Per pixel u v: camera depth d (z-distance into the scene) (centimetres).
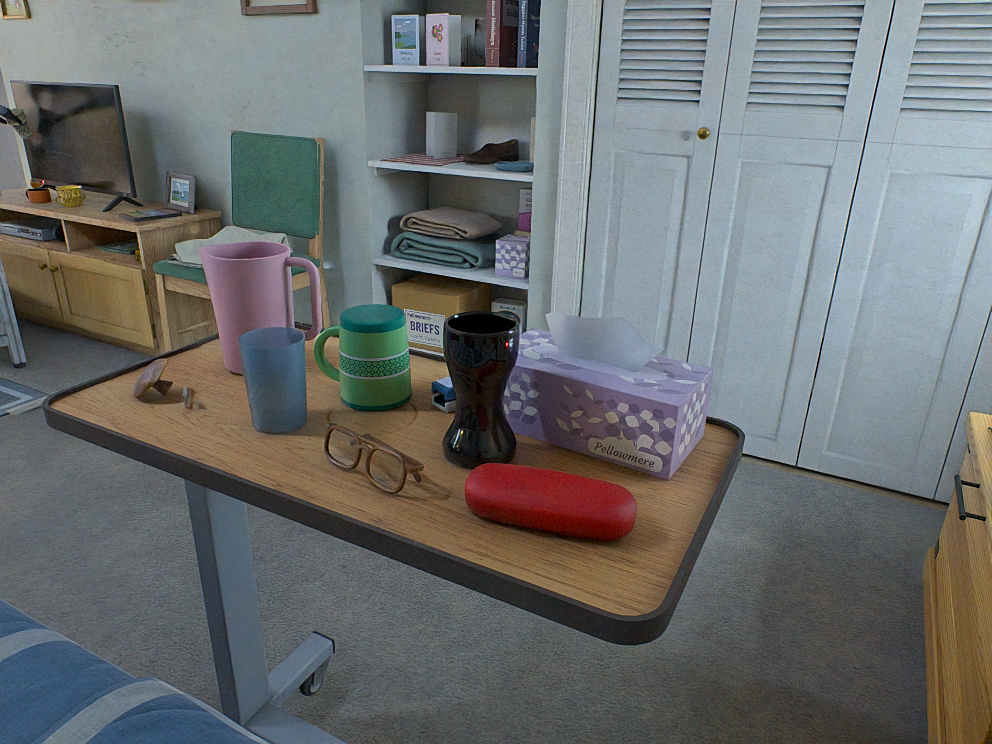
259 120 275.4
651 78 205.0
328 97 256.7
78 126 293.7
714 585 171.1
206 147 293.5
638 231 221.4
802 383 212.6
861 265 194.7
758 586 171.1
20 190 334.2
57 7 308.3
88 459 219.1
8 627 73.3
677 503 69.1
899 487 209.2
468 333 68.5
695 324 222.3
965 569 134.4
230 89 277.2
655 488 71.6
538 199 230.9
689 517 67.0
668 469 72.6
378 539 63.1
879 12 174.6
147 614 158.0
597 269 231.9
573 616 55.2
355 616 158.8
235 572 110.2
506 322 74.0
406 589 167.4
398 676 143.4
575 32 206.6
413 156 271.6
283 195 262.4
